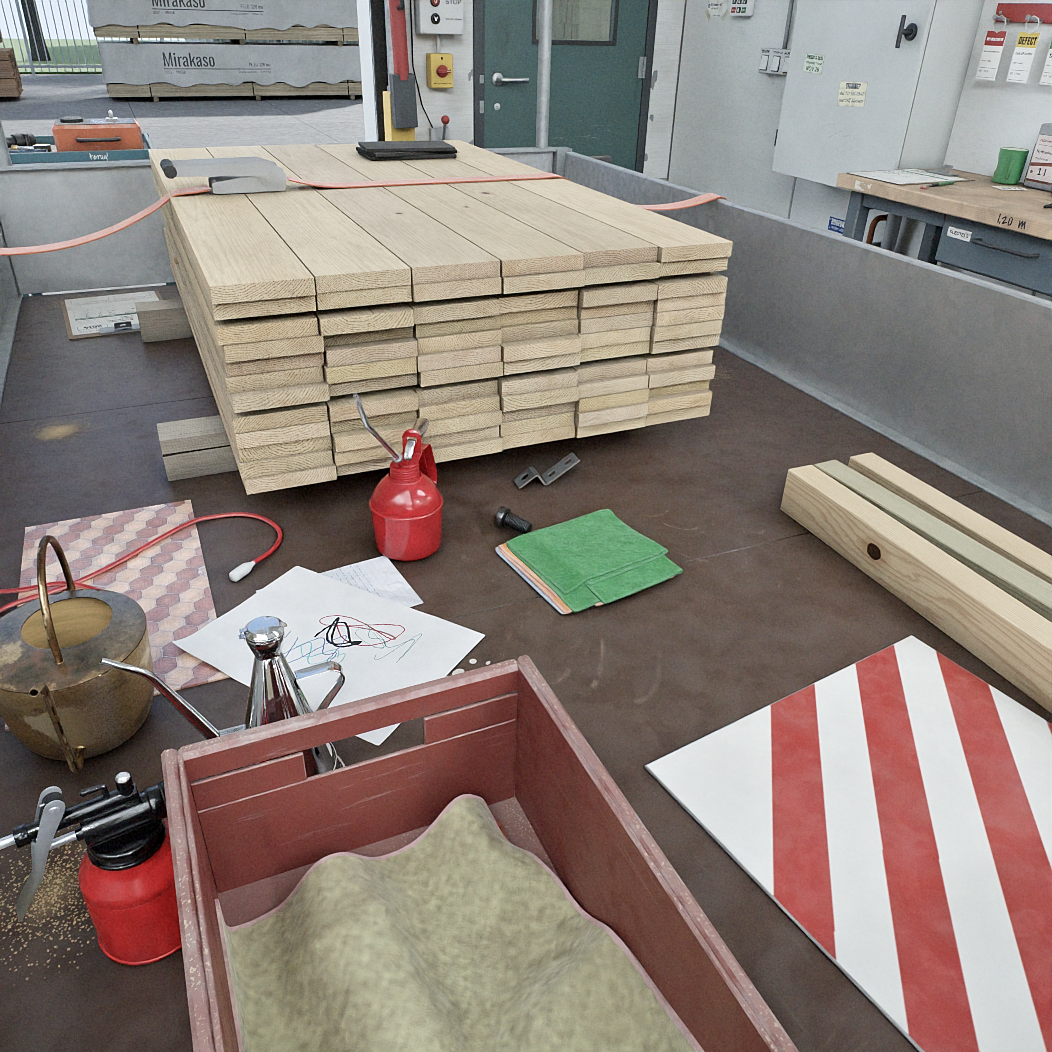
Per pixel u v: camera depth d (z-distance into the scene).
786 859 0.768
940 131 2.825
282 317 1.105
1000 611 0.989
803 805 0.822
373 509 1.143
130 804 0.636
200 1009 0.474
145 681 0.850
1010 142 2.666
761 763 0.867
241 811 0.682
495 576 1.147
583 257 1.215
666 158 4.312
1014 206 2.286
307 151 1.997
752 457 1.479
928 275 1.453
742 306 1.921
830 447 1.523
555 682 0.969
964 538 1.128
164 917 0.658
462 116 3.813
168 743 0.873
